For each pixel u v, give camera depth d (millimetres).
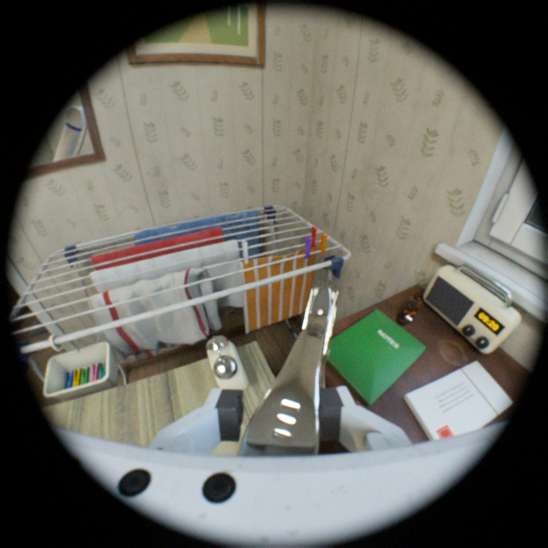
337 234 979
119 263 685
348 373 400
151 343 635
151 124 681
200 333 675
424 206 575
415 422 328
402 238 675
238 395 93
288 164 1013
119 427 345
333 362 420
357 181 784
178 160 795
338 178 872
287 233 1248
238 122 812
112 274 586
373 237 790
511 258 474
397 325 497
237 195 991
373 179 715
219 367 339
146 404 388
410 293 611
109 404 377
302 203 1178
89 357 499
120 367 1131
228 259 733
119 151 679
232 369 342
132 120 644
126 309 530
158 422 363
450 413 322
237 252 738
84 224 748
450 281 473
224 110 763
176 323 647
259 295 765
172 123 711
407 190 610
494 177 432
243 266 665
